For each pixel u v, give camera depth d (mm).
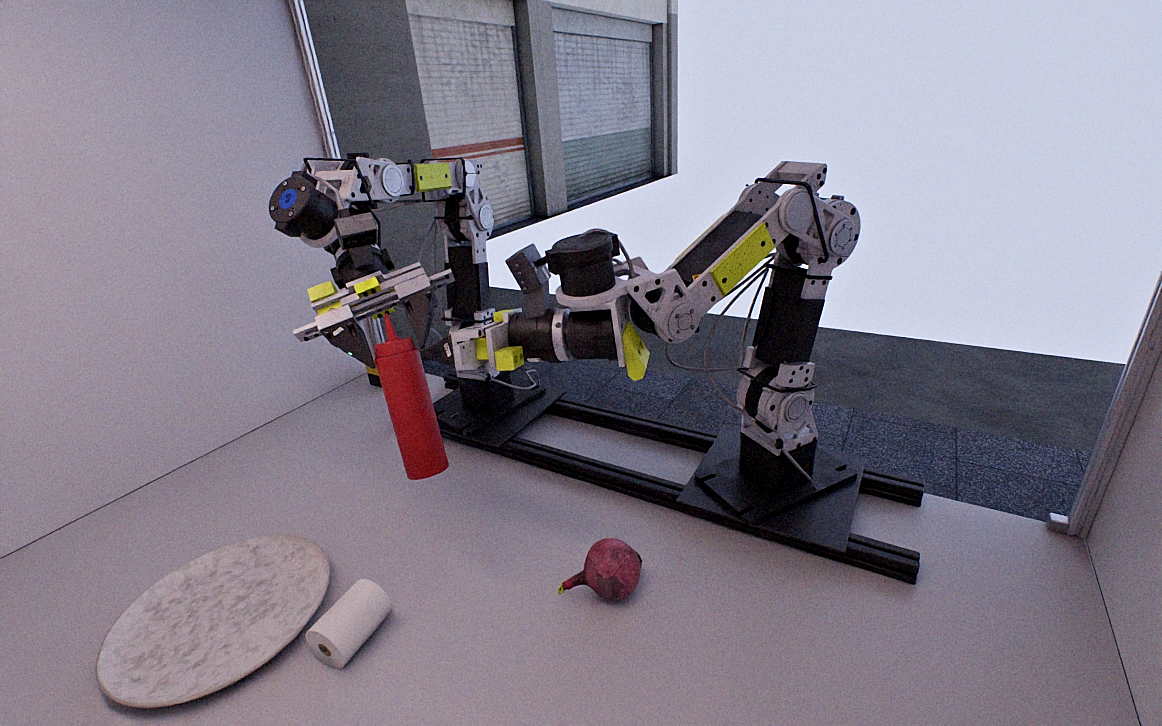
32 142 810
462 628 675
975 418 2442
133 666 649
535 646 645
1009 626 624
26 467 861
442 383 1300
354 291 681
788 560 735
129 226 925
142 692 614
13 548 863
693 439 969
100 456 941
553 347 590
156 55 919
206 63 983
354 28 2756
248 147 1065
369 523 864
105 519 922
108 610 742
